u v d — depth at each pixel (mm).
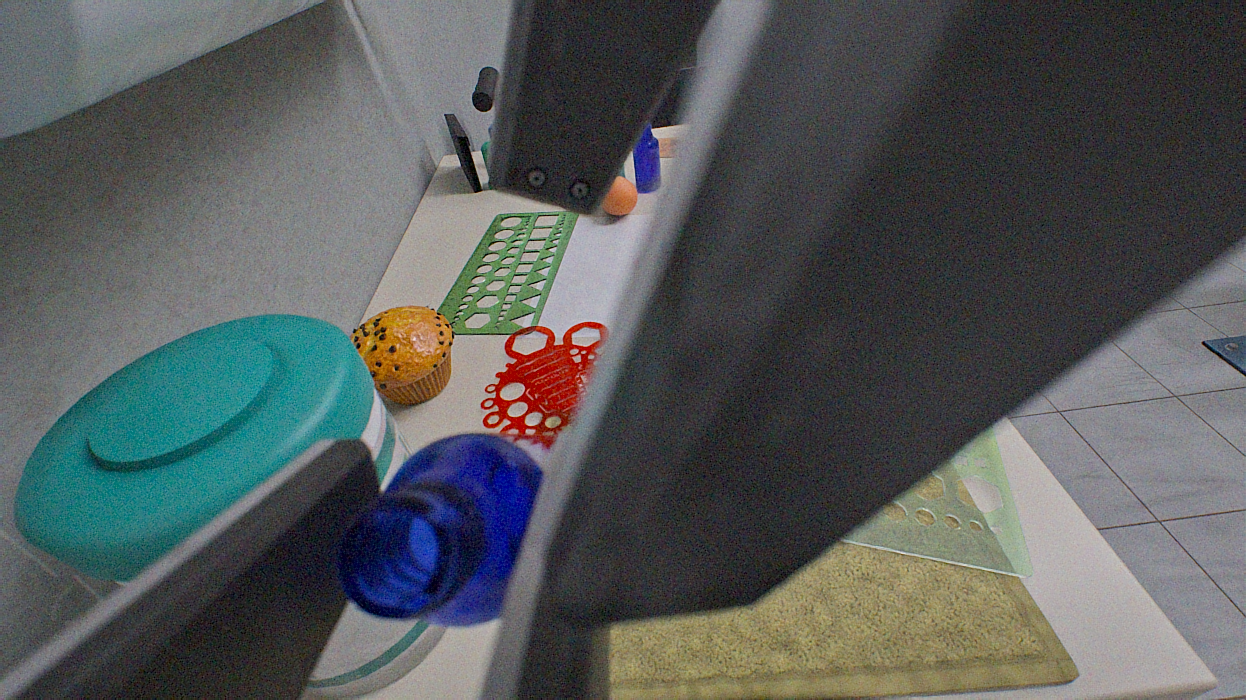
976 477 313
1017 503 298
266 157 396
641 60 79
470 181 681
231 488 160
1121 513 1098
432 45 828
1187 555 1023
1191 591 975
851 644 250
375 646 235
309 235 438
